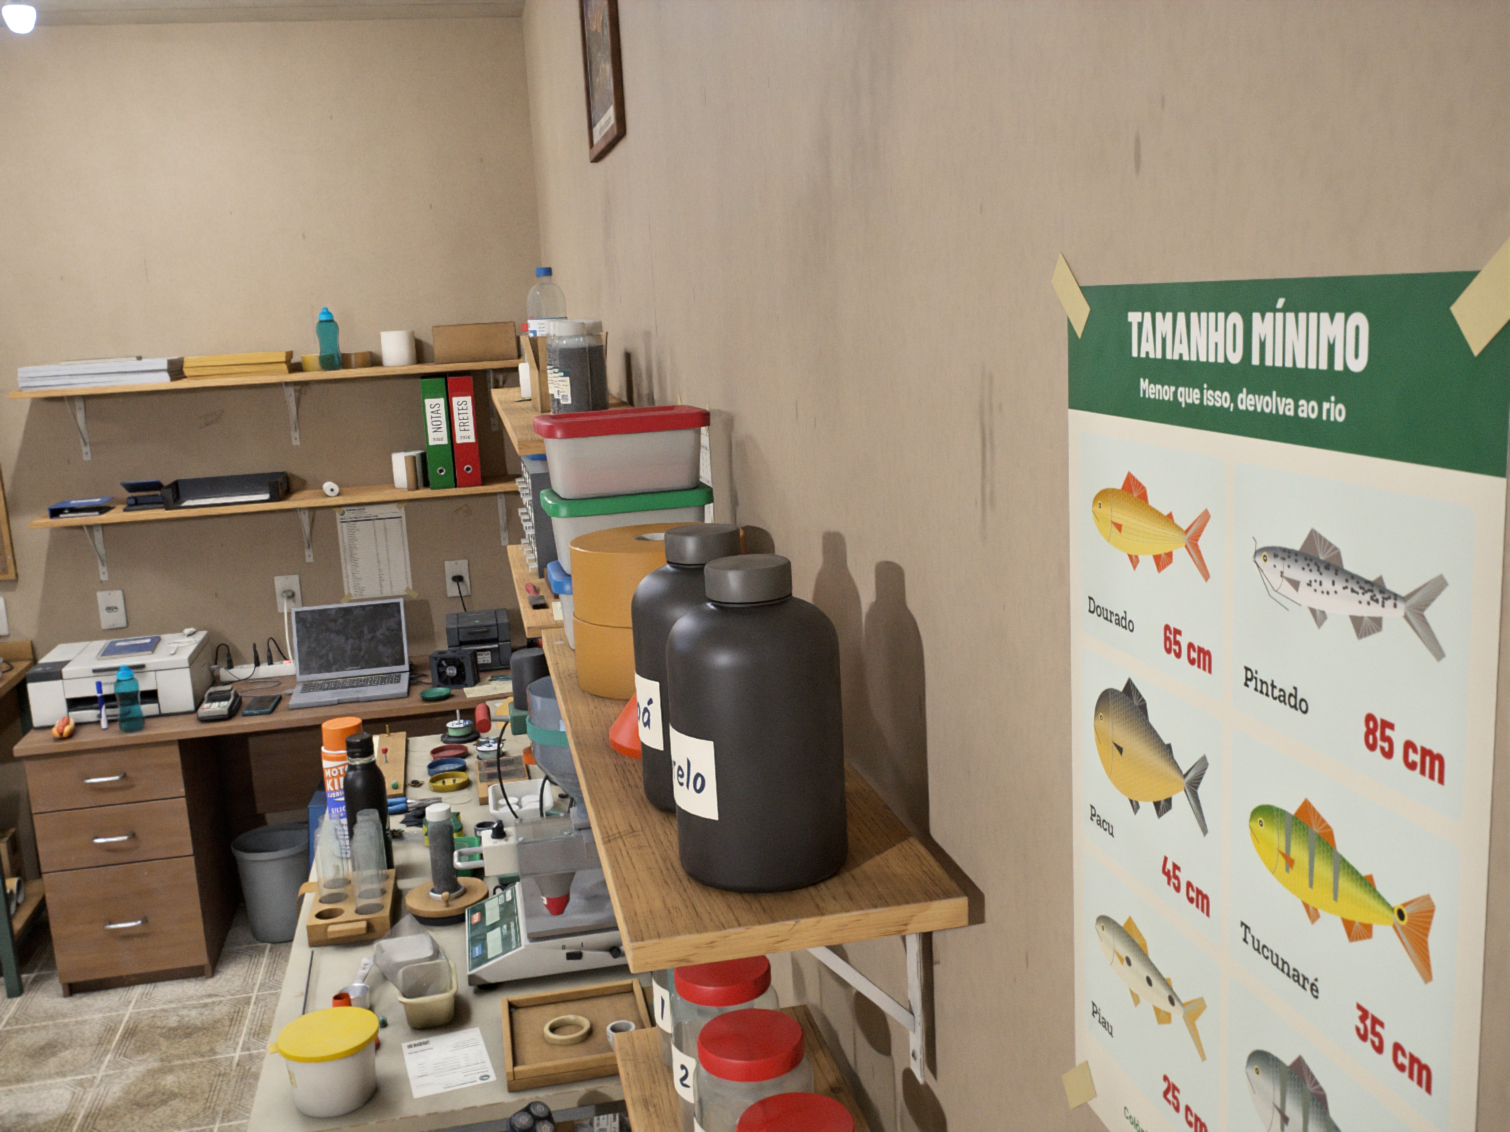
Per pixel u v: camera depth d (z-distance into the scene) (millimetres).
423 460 4367
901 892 872
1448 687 435
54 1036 3786
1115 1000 698
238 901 4579
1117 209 622
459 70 4316
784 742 859
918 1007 991
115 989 4036
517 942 2091
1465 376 416
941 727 931
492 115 4358
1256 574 537
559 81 3266
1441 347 425
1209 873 594
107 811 3915
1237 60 519
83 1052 3694
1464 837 434
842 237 1057
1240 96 519
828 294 1111
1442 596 434
